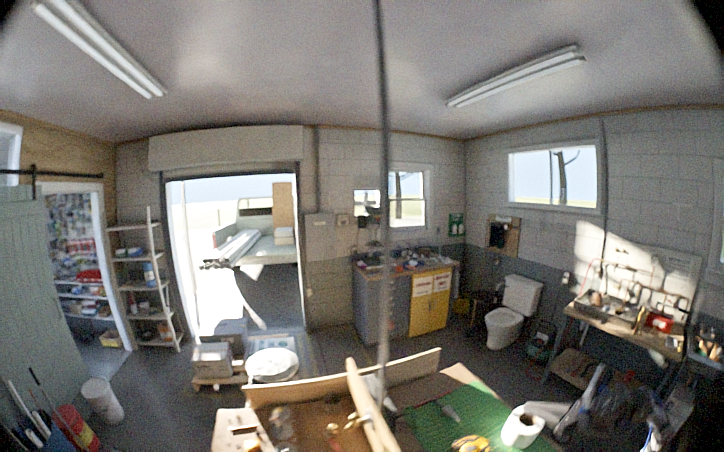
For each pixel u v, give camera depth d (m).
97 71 0.619
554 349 1.448
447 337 2.635
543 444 0.461
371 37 0.991
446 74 1.351
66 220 1.629
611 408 0.159
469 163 3.244
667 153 0.663
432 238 3.310
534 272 2.255
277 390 0.841
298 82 1.500
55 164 0.901
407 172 3.151
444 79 1.430
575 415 0.241
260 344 2.228
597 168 1.409
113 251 1.881
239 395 1.689
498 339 2.176
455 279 2.770
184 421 1.217
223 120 2.086
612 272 1.290
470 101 1.626
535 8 0.526
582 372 1.231
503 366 1.916
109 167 1.784
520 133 2.281
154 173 2.113
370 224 2.872
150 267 2.003
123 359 1.674
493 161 2.784
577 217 1.701
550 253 2.043
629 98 0.807
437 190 3.234
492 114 2.022
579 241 1.686
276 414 0.658
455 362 2.144
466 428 0.676
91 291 1.741
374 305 2.477
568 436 0.827
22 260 0.509
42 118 0.594
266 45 0.987
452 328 2.825
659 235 0.827
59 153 0.932
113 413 0.860
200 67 1.046
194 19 0.629
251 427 0.686
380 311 2.513
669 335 0.509
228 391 1.712
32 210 0.638
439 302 2.742
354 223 2.930
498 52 0.964
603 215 1.409
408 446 0.643
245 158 2.181
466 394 0.872
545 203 2.095
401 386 0.998
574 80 0.968
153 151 1.847
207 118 1.937
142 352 1.923
